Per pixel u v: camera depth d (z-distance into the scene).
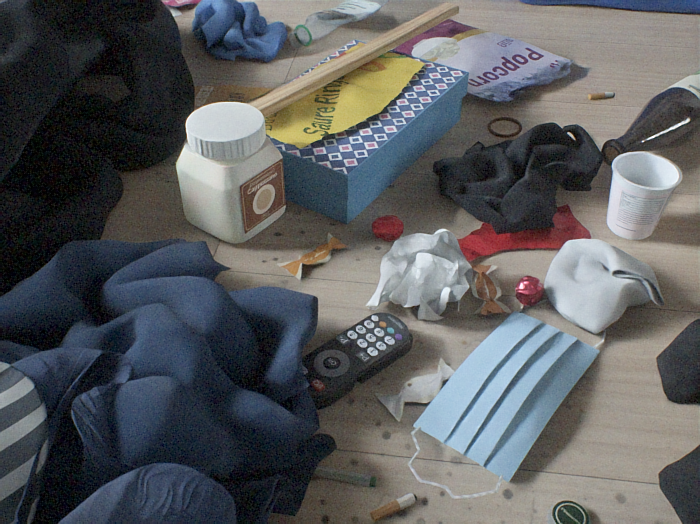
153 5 0.875
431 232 0.799
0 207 0.732
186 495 0.430
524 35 1.167
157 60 0.892
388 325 0.668
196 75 1.058
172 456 0.482
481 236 0.787
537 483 0.572
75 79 0.855
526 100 1.014
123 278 0.646
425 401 0.627
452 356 0.668
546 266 0.760
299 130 0.805
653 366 0.661
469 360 0.642
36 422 0.460
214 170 0.728
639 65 1.094
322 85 0.872
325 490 0.566
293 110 0.839
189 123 0.733
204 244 0.703
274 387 0.584
